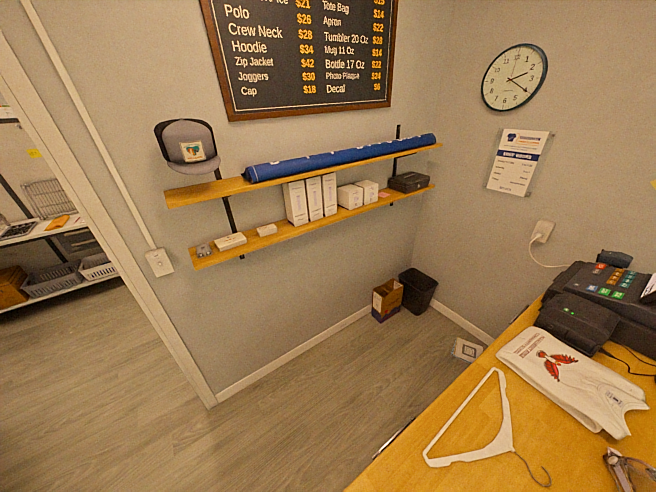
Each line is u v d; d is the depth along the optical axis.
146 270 1.093
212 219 1.163
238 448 1.478
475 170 1.627
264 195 1.260
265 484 1.335
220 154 1.067
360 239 1.835
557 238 1.382
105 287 2.842
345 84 1.244
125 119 0.854
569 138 1.208
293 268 1.580
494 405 0.784
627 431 0.683
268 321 1.652
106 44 0.760
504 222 1.585
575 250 1.333
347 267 1.887
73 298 2.702
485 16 1.319
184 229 1.111
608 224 1.195
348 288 2.008
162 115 0.904
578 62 1.103
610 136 1.098
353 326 2.213
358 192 1.417
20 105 0.710
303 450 1.456
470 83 1.483
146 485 1.353
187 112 0.942
